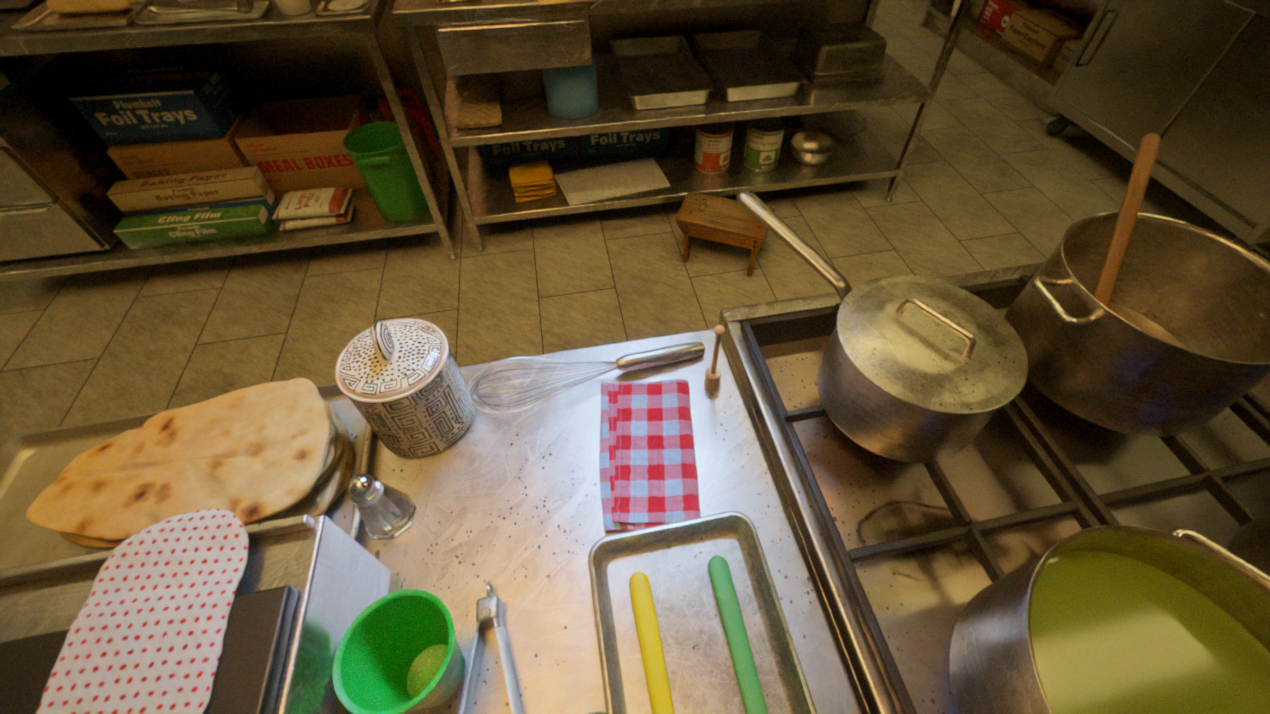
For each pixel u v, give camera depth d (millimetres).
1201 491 640
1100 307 559
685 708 457
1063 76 2699
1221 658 396
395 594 417
